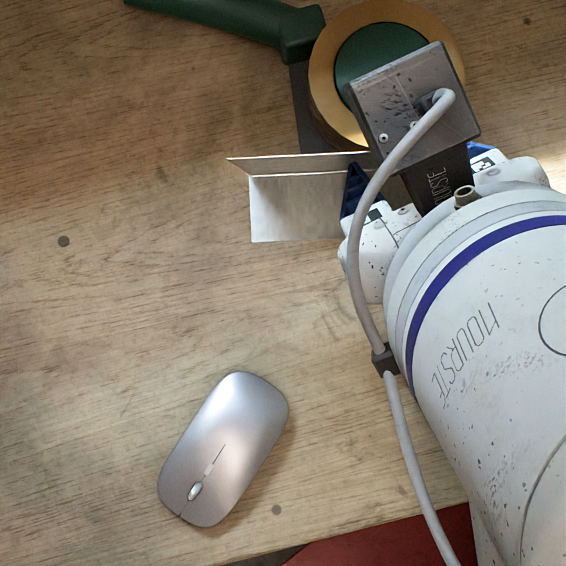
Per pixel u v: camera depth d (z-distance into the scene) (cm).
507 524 29.3
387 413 75.5
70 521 74.5
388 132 41.4
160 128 78.4
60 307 76.5
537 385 29.7
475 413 31.8
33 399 75.6
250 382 74.4
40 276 76.8
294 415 75.5
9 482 74.8
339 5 79.7
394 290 39.5
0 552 74.2
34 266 76.9
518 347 31.3
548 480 27.6
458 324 34.4
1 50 79.2
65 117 78.5
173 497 73.5
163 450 75.2
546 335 30.8
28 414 75.5
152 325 76.4
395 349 39.7
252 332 76.3
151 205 77.6
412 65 41.1
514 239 35.5
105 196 77.7
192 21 76.7
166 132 78.3
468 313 34.2
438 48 41.1
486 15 79.6
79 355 76.1
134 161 78.0
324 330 76.3
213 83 78.9
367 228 46.9
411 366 37.5
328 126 73.6
